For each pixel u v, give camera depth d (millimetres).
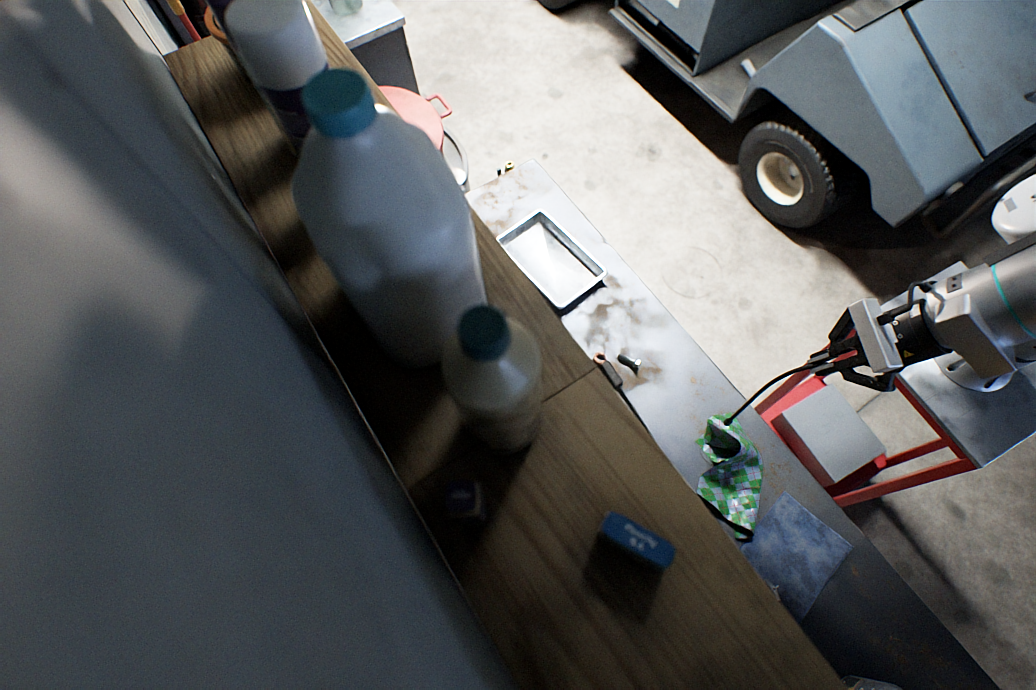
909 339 698
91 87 285
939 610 1810
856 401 2112
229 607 123
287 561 169
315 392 390
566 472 526
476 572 491
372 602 226
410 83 1922
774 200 2366
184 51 781
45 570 82
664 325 1271
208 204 422
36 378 107
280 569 161
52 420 104
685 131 2695
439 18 3071
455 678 284
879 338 685
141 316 173
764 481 1121
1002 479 1981
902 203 1860
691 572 488
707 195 2531
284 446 239
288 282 643
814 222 2258
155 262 218
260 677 119
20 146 162
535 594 483
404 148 392
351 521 272
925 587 1839
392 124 393
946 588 1837
